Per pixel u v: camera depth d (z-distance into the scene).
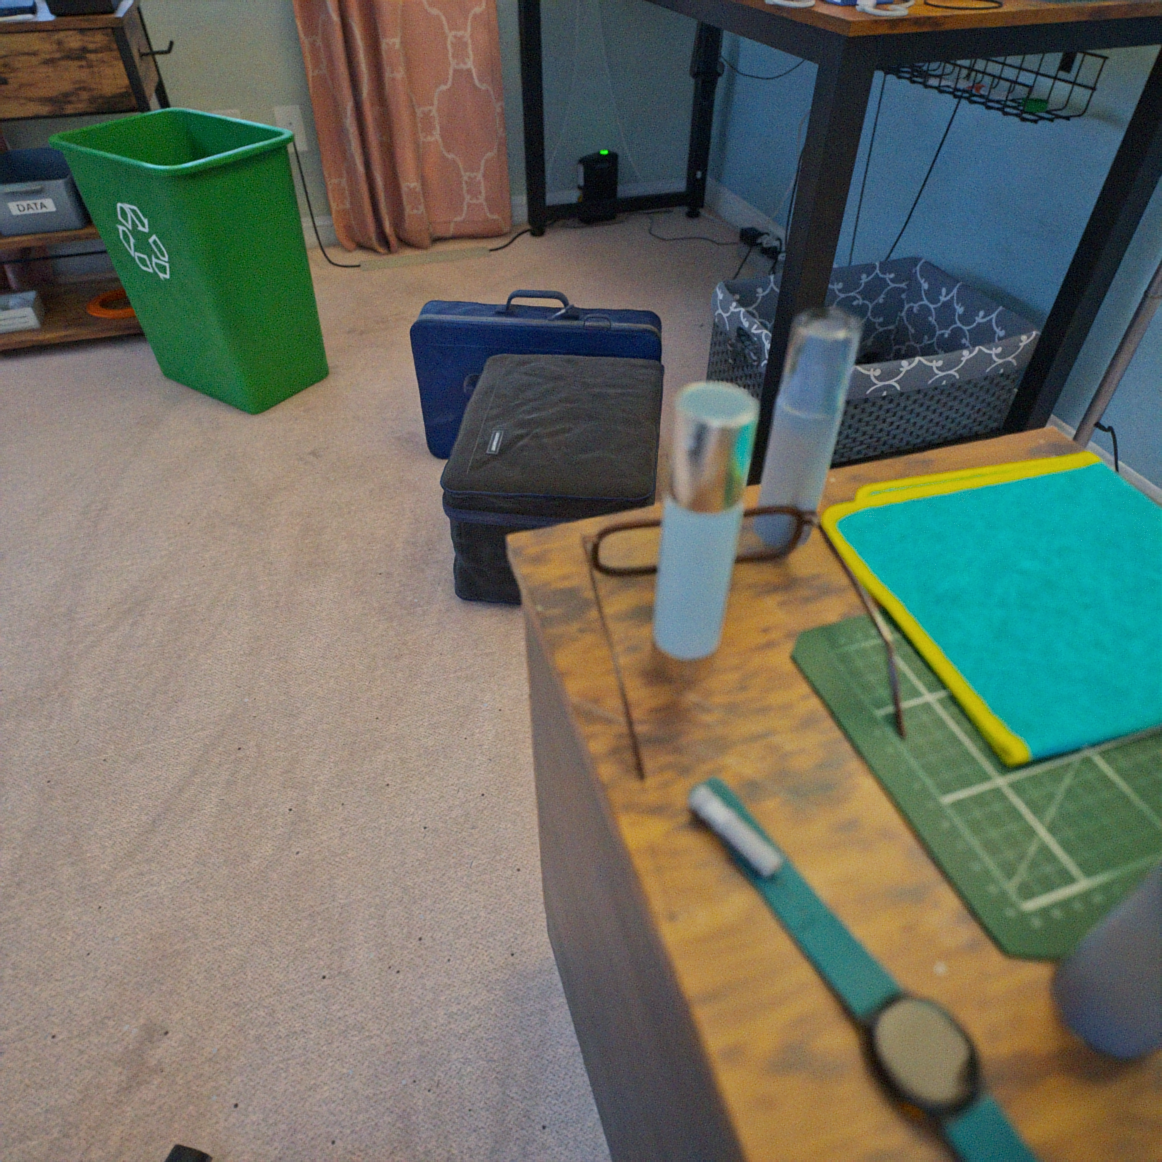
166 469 1.553
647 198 2.494
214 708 1.119
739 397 0.310
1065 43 1.008
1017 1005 0.287
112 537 1.400
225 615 1.255
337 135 2.204
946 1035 0.270
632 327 1.352
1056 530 0.470
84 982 0.848
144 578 1.320
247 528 1.416
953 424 1.463
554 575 0.458
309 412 1.707
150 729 1.093
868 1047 0.270
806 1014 0.285
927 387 1.362
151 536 1.401
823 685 0.393
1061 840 0.331
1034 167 1.451
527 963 0.860
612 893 0.409
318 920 0.896
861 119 0.973
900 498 0.494
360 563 1.344
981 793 0.348
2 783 1.031
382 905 0.908
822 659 0.406
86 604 1.275
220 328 1.555
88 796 1.016
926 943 0.303
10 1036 0.810
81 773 1.041
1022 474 0.512
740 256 2.323
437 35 2.090
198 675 1.164
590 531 0.487
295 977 0.851
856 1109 0.263
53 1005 0.832
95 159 1.413
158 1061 0.793
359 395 1.759
